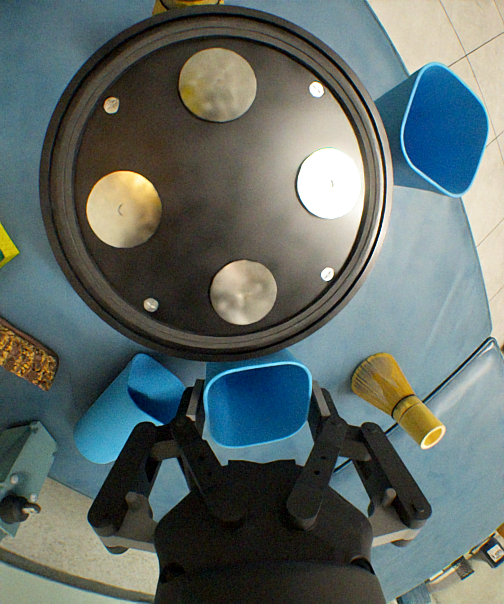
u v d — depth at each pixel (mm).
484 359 361
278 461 116
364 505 394
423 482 396
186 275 95
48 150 69
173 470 294
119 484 95
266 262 100
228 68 72
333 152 89
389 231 242
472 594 975
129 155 77
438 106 134
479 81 850
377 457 115
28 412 224
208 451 112
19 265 178
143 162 79
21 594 157
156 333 98
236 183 88
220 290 98
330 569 54
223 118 78
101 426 189
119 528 83
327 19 159
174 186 84
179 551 74
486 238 1163
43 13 116
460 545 455
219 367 146
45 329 201
